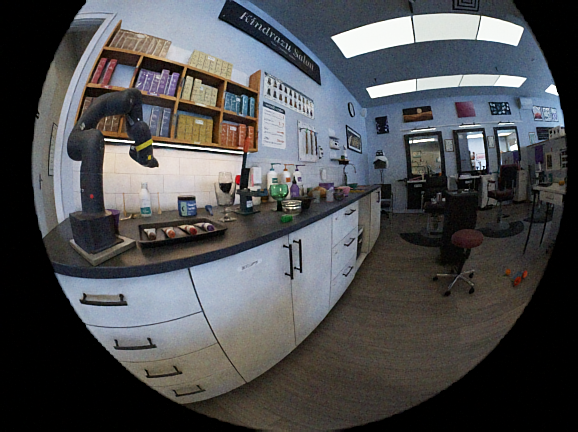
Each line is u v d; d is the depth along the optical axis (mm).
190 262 289
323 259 821
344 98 3194
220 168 1021
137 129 388
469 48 1208
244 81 1204
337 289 978
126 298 127
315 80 2160
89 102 259
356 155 3484
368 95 3681
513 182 991
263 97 1384
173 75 650
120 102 270
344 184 2563
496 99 1975
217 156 1007
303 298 648
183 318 227
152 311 168
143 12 403
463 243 758
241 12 1096
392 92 3374
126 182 521
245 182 847
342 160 2592
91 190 154
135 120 385
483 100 2305
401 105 3891
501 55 784
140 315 133
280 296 530
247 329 372
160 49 556
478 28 713
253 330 389
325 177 2120
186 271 286
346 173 2890
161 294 210
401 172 3890
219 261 367
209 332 265
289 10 1401
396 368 262
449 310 522
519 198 1320
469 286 621
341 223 1036
